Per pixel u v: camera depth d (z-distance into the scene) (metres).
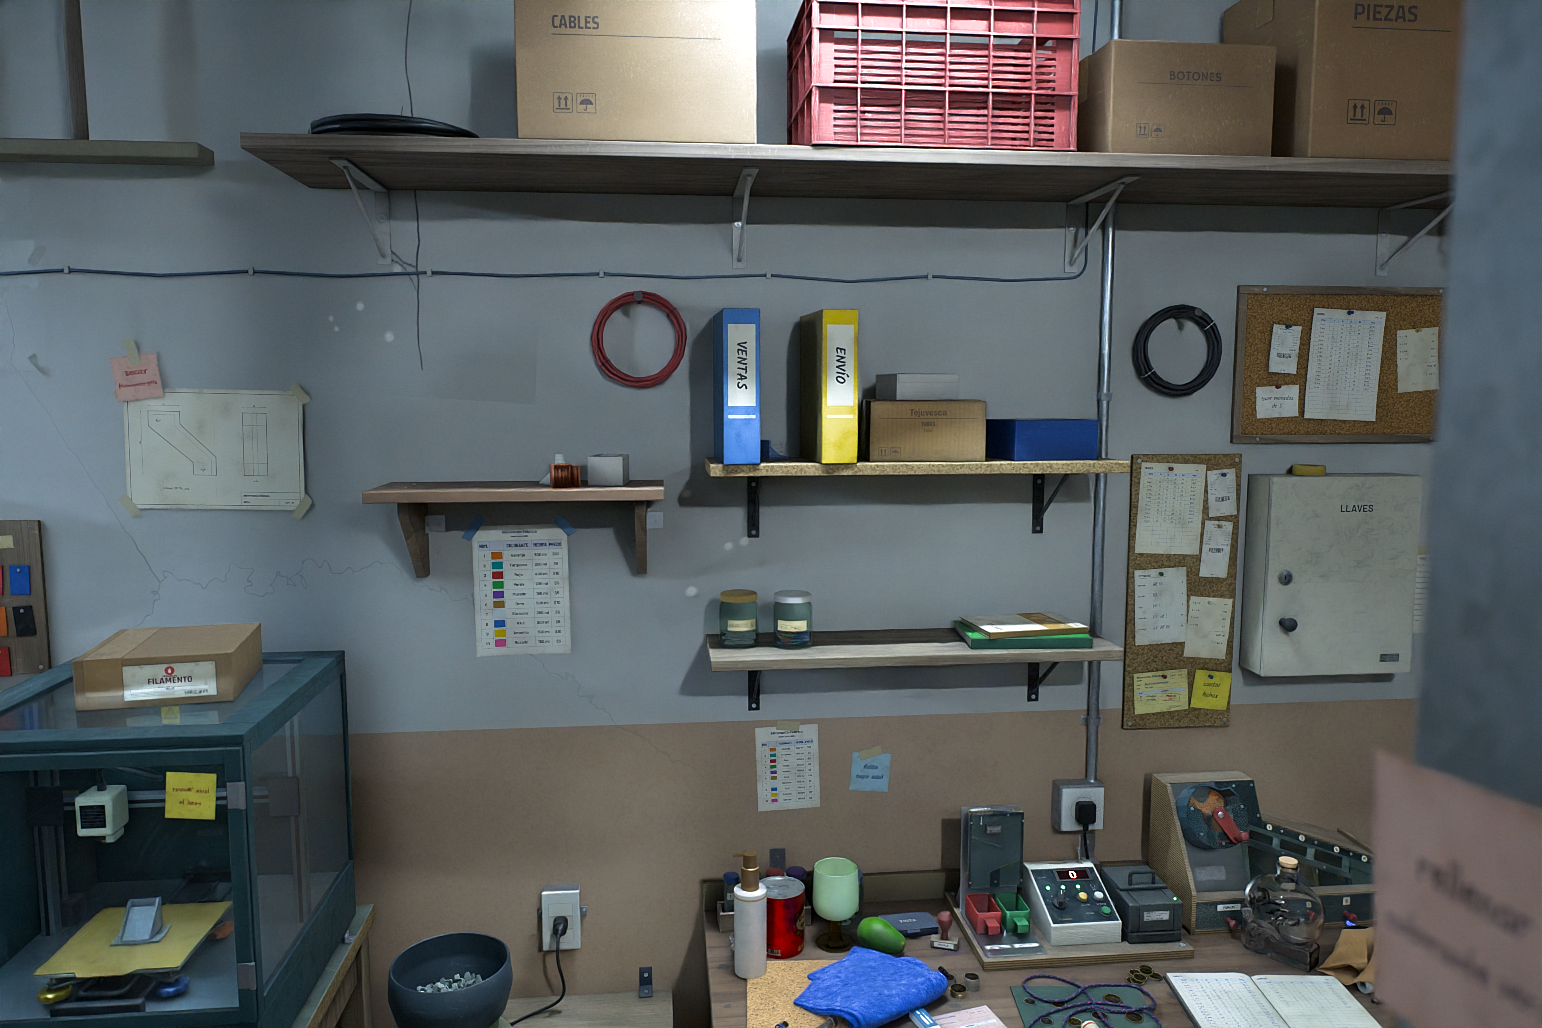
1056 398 2.002
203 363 1.835
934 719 2.045
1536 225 0.258
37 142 1.680
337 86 1.810
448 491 1.717
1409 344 2.050
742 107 1.592
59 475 1.830
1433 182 1.775
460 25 1.820
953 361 1.973
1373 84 1.691
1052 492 2.021
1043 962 1.808
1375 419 2.065
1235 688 2.105
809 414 1.845
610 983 2.034
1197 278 2.005
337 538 1.891
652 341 1.911
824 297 1.935
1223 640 2.077
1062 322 1.987
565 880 2.003
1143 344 1.981
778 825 2.035
